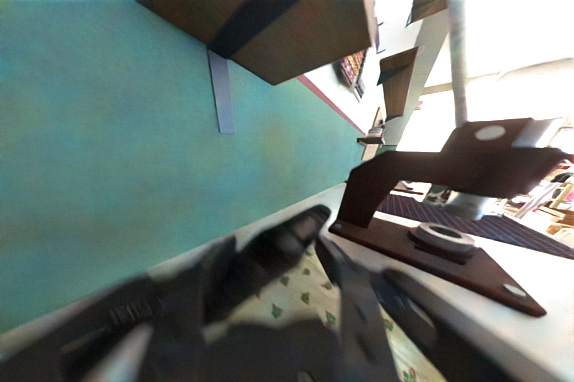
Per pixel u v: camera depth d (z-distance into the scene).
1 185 0.098
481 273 0.190
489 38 1.657
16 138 0.097
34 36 0.090
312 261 0.216
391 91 0.925
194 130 0.176
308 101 0.339
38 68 0.094
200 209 0.219
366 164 0.252
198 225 0.226
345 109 0.537
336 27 0.128
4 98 0.090
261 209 0.341
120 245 0.159
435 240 0.217
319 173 0.555
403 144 5.629
